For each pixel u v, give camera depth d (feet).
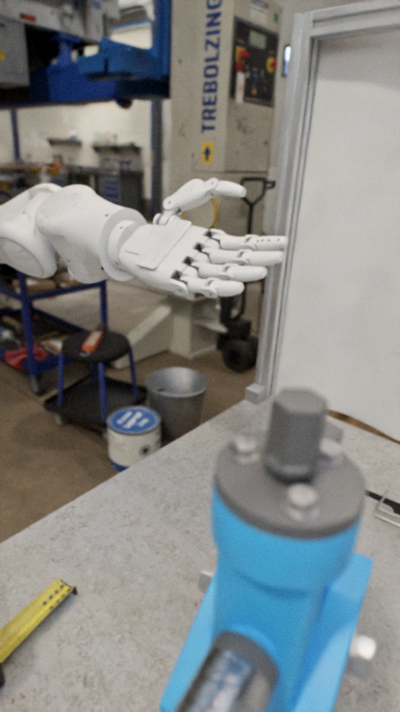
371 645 0.806
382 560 1.677
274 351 2.669
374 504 1.954
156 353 9.806
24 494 5.699
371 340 2.418
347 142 2.181
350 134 2.163
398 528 1.830
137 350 9.332
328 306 2.487
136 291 14.539
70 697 1.211
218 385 8.689
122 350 6.577
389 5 1.799
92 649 1.331
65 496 5.697
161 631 1.390
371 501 1.971
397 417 2.398
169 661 1.308
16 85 9.982
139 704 1.202
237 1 6.803
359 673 0.788
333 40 2.088
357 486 0.614
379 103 2.063
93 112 31.405
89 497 1.921
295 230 2.458
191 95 7.986
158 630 1.393
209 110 7.521
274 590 0.639
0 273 8.403
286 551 0.560
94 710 1.185
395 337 2.308
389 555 1.700
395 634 1.412
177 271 1.435
